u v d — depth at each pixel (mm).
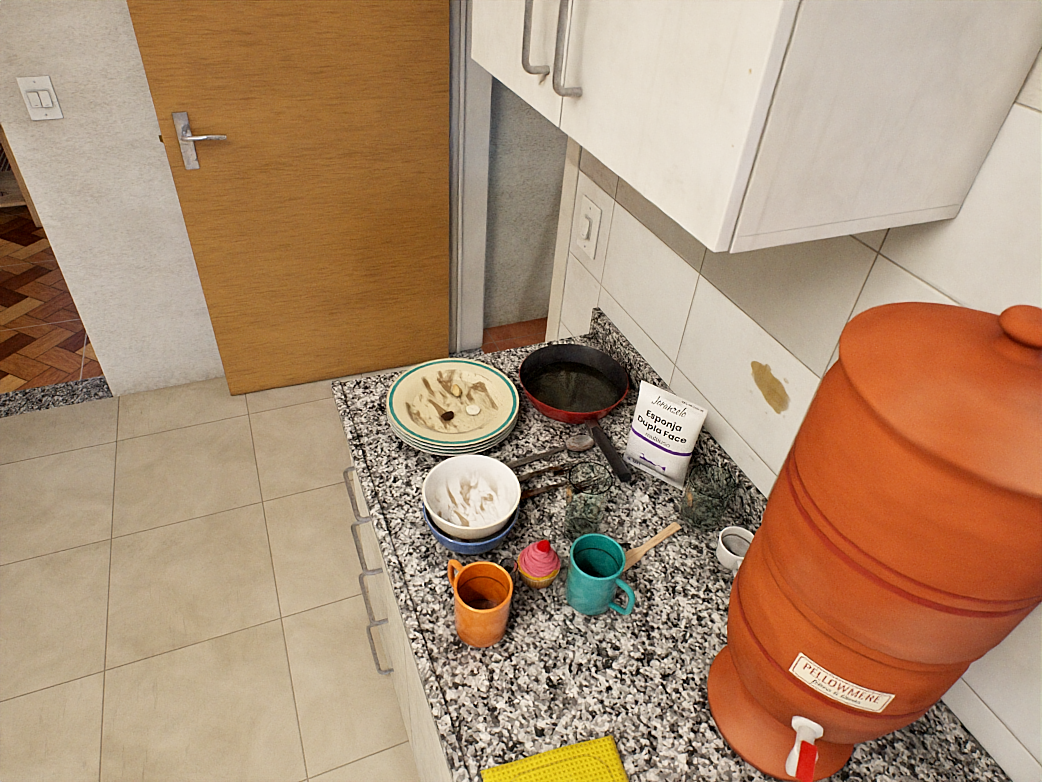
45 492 2176
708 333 1157
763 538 695
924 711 676
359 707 1716
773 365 1021
